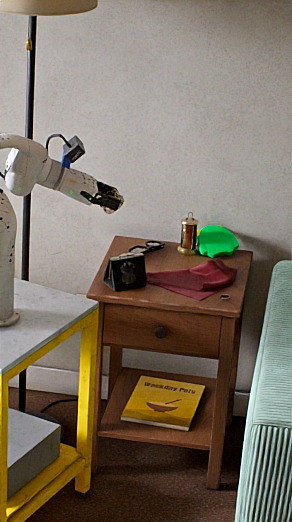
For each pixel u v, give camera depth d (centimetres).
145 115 378.3
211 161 380.6
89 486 362.9
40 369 414.8
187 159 381.5
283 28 362.2
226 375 355.3
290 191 380.4
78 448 356.5
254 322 398.4
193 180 383.8
